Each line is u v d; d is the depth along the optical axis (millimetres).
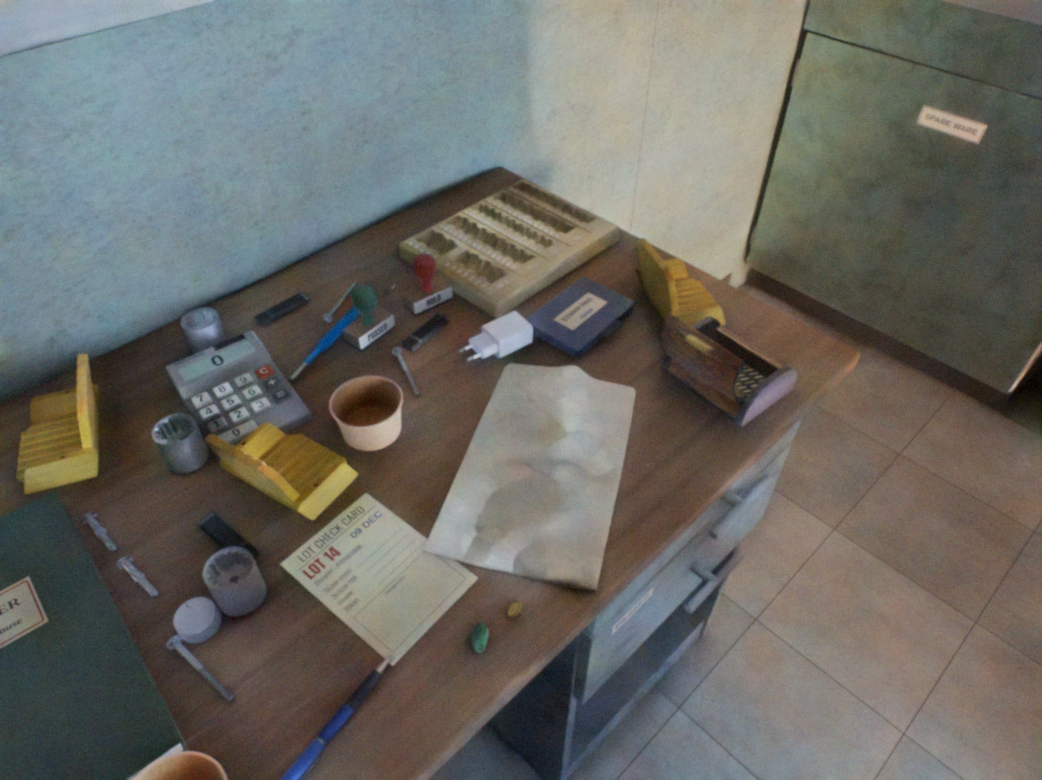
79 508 724
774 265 2031
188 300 932
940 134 1562
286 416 793
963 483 1682
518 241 1004
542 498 730
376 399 810
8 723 556
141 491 738
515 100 1155
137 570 666
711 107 1573
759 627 1437
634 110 1386
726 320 923
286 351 884
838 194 1794
